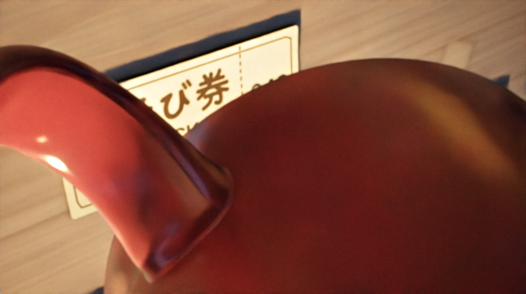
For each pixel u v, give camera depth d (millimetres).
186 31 291
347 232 99
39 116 107
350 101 121
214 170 115
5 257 286
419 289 90
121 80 284
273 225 105
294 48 316
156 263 114
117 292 128
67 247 298
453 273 91
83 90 108
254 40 305
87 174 115
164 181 113
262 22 306
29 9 259
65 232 295
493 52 376
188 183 113
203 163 115
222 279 104
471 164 108
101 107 111
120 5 274
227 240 108
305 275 96
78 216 293
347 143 113
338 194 105
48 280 298
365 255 96
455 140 113
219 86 305
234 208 112
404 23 342
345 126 116
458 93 125
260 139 120
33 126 108
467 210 100
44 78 102
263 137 120
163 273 114
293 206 106
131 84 285
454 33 359
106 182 115
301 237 101
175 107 299
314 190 107
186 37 291
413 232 97
